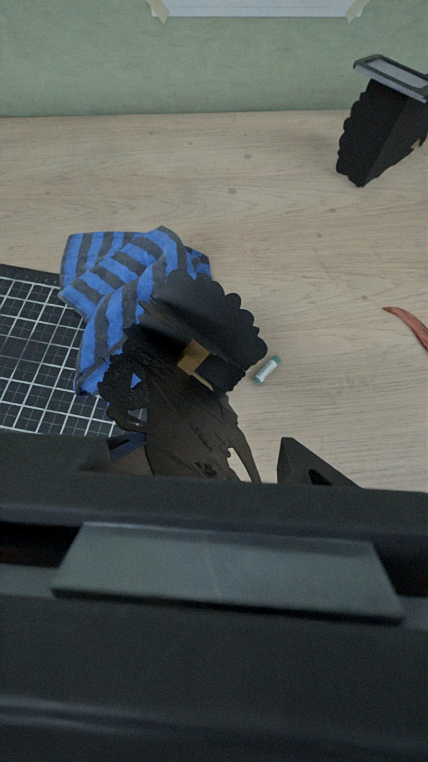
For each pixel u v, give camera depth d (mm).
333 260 361
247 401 294
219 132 438
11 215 366
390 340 325
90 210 374
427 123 396
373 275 355
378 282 352
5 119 429
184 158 415
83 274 304
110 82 410
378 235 378
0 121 427
